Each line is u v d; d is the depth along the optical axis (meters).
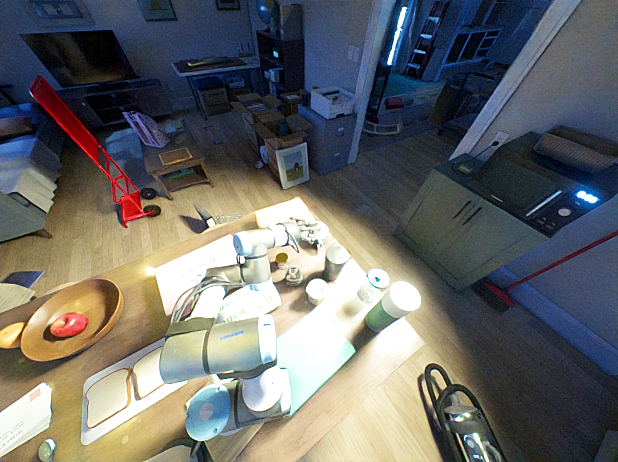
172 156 2.185
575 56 1.033
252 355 0.310
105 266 1.832
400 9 4.898
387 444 1.174
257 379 0.359
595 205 0.908
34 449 0.521
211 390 0.437
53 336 0.662
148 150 2.274
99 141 3.166
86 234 2.048
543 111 1.195
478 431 1.031
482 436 1.020
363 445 1.169
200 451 0.517
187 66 3.227
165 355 0.298
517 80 1.218
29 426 0.542
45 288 1.692
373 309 0.658
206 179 2.451
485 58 7.050
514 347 1.509
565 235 1.329
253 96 2.820
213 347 0.306
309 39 2.575
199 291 0.428
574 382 1.384
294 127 2.356
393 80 5.543
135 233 2.072
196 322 0.343
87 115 3.045
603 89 1.004
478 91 2.908
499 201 1.208
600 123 1.050
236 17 3.509
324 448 1.157
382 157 3.096
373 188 2.625
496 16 6.449
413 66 5.552
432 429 1.219
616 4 0.896
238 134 3.425
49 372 0.621
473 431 1.034
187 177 2.461
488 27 6.171
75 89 3.024
